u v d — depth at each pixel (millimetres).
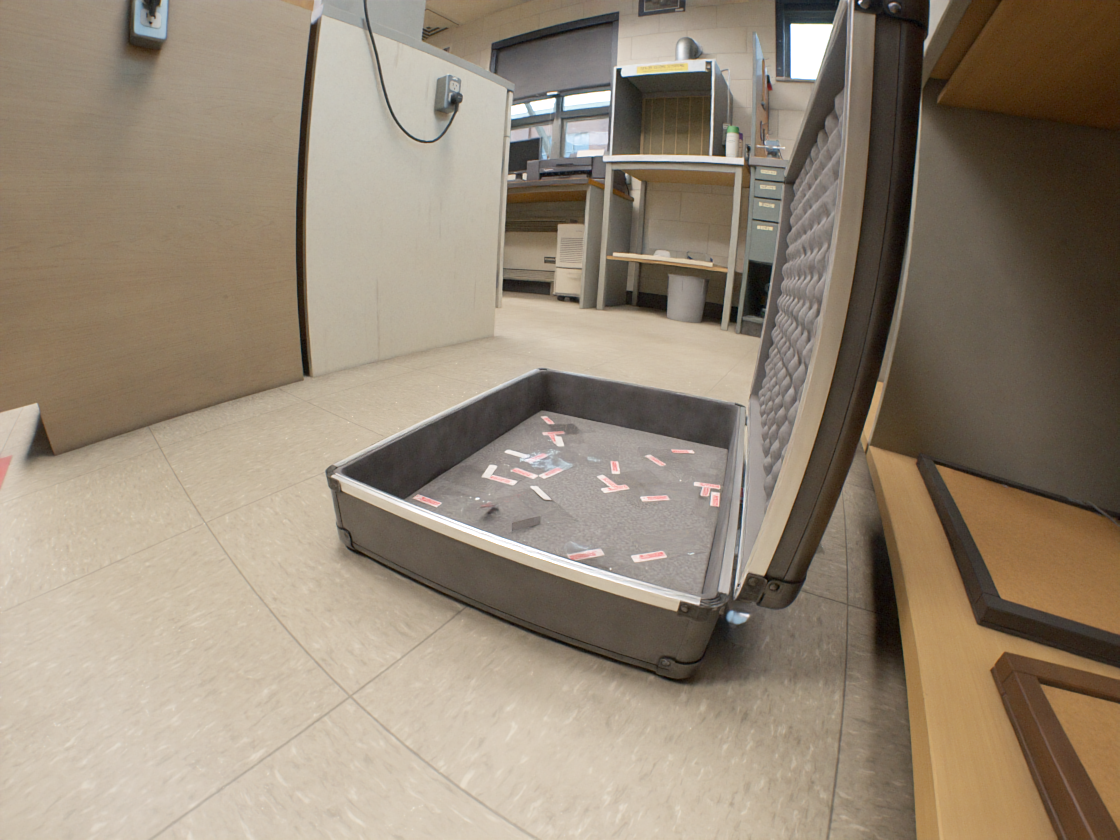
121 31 353
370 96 802
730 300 2036
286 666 250
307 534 401
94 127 382
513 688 264
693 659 258
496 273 1415
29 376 403
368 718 226
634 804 185
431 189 1063
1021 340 331
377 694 245
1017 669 133
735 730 228
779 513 202
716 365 1270
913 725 145
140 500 399
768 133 2066
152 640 233
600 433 677
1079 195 246
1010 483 343
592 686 269
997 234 316
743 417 568
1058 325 298
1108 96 174
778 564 212
